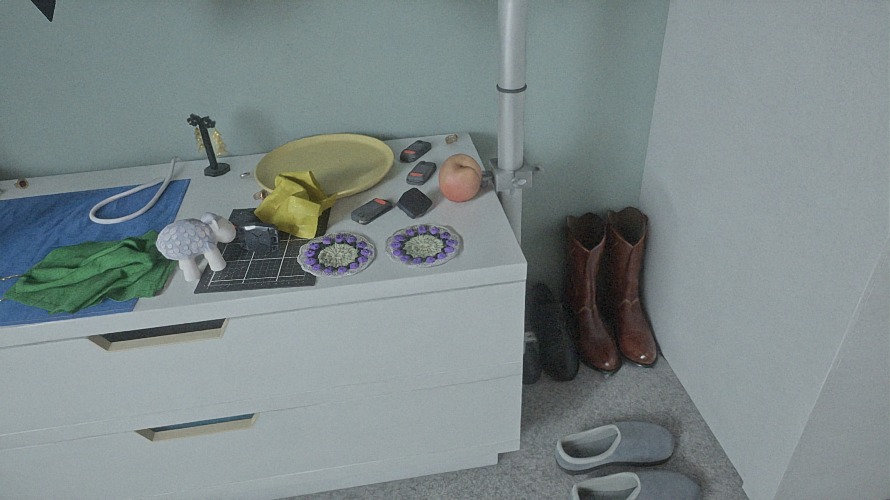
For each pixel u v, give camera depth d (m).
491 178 1.096
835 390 0.956
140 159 1.301
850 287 0.861
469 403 1.070
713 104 1.165
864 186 0.815
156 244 0.885
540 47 1.293
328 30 1.211
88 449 0.996
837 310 0.892
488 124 1.374
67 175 1.236
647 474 1.172
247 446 1.047
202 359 0.926
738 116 1.091
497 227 0.998
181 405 0.972
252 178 1.186
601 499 1.193
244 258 0.953
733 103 1.101
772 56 0.981
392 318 0.936
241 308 0.882
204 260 0.958
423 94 1.313
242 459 1.064
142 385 0.937
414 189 1.054
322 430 1.053
